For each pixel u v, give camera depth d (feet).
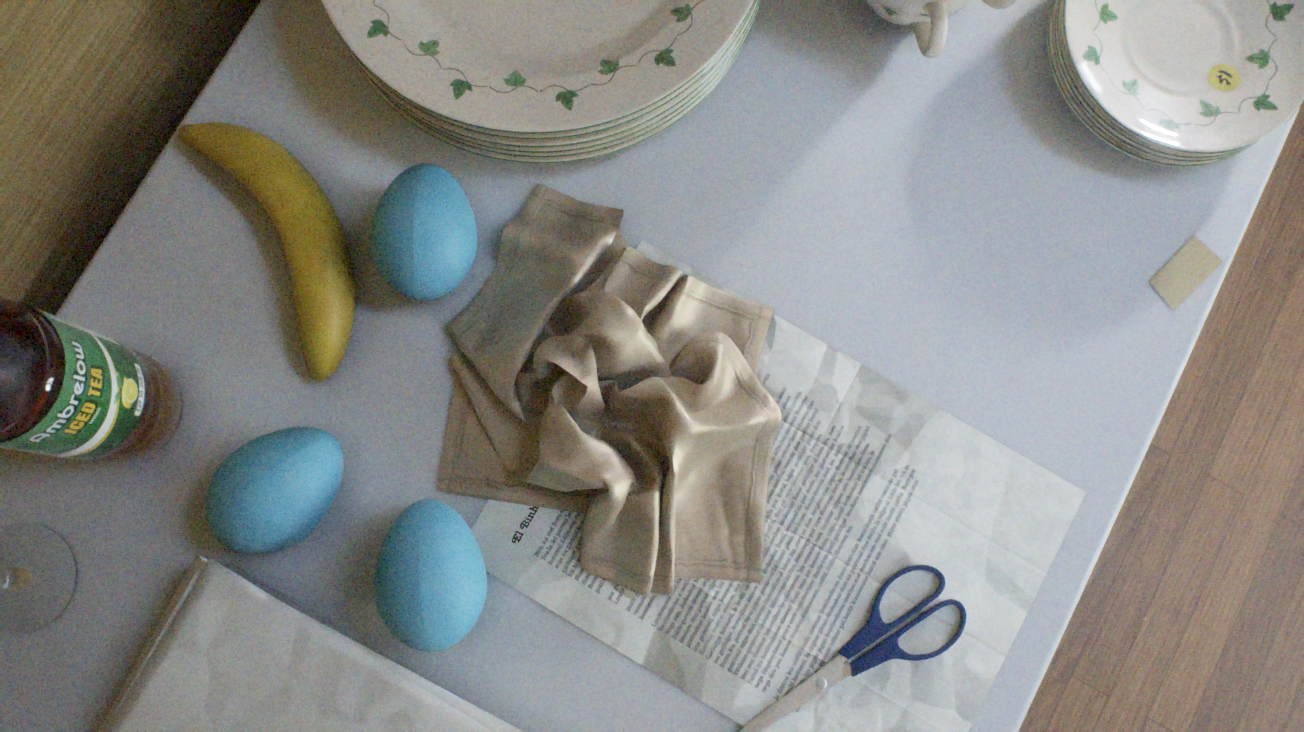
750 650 1.693
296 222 1.715
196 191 1.836
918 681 1.684
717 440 1.695
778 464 1.746
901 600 1.706
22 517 1.736
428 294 1.677
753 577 1.707
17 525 1.733
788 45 1.882
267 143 1.766
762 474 1.739
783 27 1.888
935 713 1.675
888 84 1.868
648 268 1.766
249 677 1.593
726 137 1.851
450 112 1.642
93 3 1.634
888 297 1.799
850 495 1.737
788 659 1.690
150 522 1.734
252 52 1.882
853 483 1.740
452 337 1.770
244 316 1.796
